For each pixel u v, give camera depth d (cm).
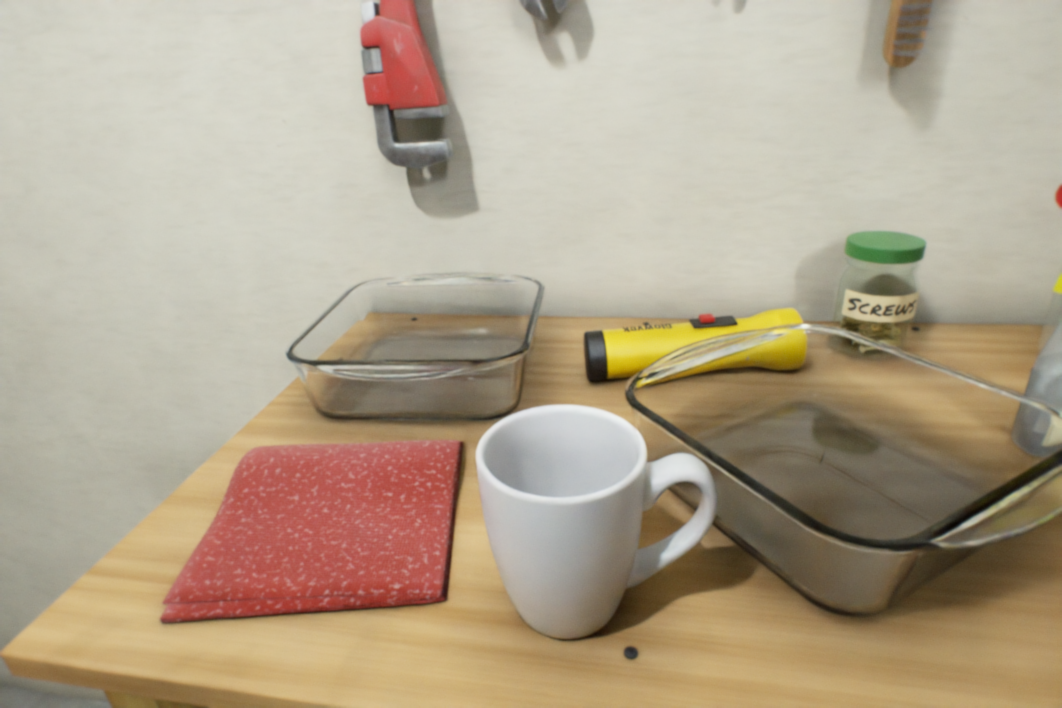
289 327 82.2
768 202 64.3
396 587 36.5
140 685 33.4
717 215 65.8
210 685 32.2
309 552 39.4
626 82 62.0
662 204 66.4
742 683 30.4
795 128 60.9
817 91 59.2
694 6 58.1
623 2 59.1
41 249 84.5
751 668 31.1
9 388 97.1
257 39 67.1
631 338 56.6
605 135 64.5
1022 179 59.1
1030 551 36.8
